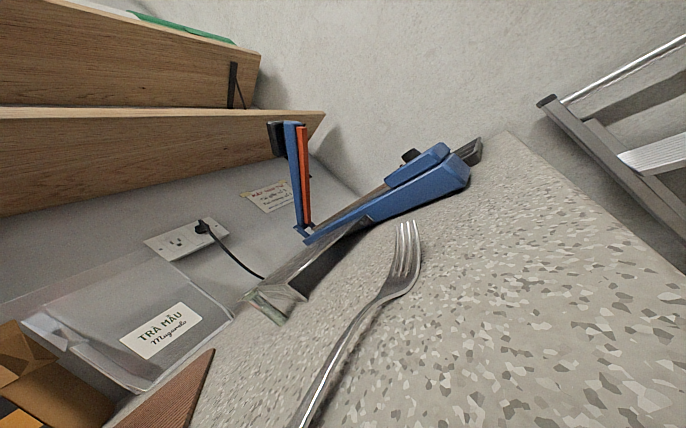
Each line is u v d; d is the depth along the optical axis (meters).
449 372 0.056
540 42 0.346
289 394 0.086
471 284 0.082
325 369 0.073
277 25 0.549
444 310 0.078
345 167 0.766
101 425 0.207
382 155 0.650
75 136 0.256
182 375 0.192
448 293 0.085
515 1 0.332
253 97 0.769
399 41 0.441
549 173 0.129
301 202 0.425
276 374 0.106
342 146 0.708
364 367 0.075
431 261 0.117
